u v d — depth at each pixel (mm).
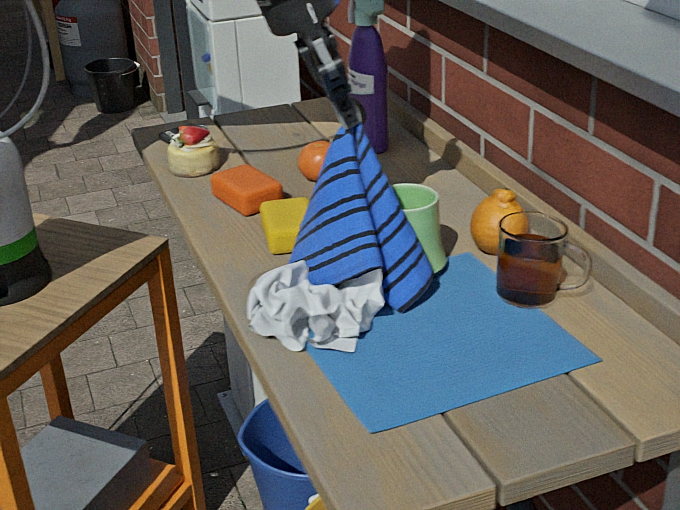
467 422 889
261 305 1051
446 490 811
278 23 958
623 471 1179
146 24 3973
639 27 1045
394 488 816
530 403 911
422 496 806
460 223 1247
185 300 2752
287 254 1191
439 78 1443
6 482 1379
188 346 2543
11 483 1380
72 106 4269
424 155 1451
